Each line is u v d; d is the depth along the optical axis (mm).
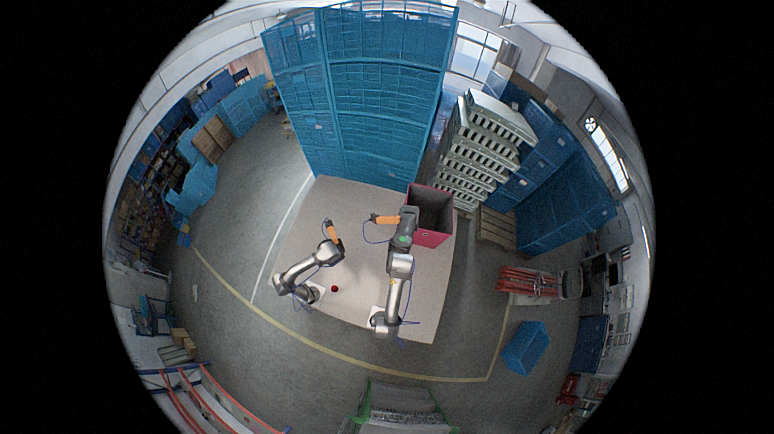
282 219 1901
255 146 2535
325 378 1257
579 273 1586
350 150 1152
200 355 1007
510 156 929
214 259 1662
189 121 1561
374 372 1312
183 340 882
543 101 848
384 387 1187
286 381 1185
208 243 1748
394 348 1416
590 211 509
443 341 1430
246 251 1735
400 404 934
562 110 1264
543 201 1241
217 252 1705
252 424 581
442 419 627
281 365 1262
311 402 1104
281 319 1473
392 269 429
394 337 433
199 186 1706
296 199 2006
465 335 1440
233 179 2213
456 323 1497
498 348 1337
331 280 962
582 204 615
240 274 1620
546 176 984
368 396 899
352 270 987
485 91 1735
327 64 502
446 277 976
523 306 1506
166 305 1032
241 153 2498
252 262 1687
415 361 1357
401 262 427
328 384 1229
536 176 1080
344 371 1305
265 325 1427
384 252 1030
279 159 2312
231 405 641
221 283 1547
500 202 1686
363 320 882
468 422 915
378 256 1021
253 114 2740
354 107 786
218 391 683
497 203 1738
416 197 990
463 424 912
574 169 692
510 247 1672
